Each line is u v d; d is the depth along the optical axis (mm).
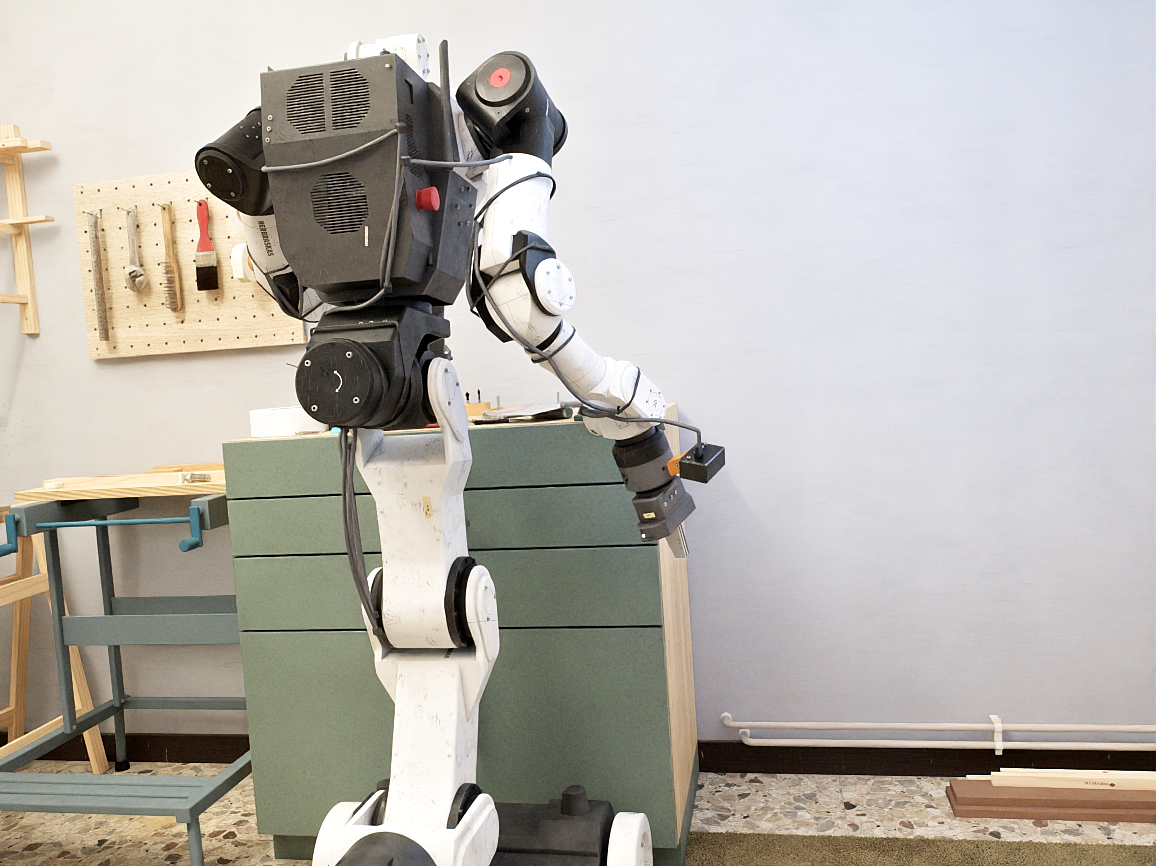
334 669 1918
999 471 2149
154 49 2467
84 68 2510
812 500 2234
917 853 1870
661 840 1814
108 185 2494
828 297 2192
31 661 2684
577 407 2267
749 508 2264
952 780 2113
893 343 2172
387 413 1348
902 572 2207
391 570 1514
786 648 2272
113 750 2641
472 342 2364
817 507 2233
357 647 1904
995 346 2131
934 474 2177
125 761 2578
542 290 1315
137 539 2588
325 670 1922
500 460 1817
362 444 1510
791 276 2204
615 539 1786
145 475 2286
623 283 2280
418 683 1538
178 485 2188
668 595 1886
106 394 2572
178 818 1869
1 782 2075
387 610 1507
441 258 1401
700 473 1452
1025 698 2176
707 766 2319
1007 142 2094
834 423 2211
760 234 2210
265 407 2485
